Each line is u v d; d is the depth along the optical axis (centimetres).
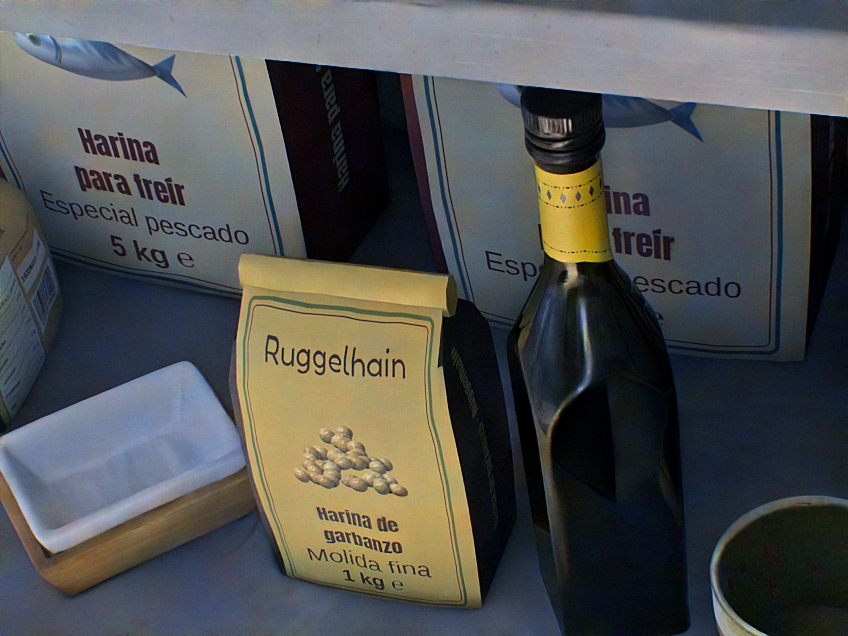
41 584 100.0
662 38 59.5
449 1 61.6
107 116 108.5
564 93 74.5
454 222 105.4
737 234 99.1
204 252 113.1
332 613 95.9
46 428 101.8
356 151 113.6
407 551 92.6
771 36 58.1
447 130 101.3
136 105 107.0
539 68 61.9
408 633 94.3
